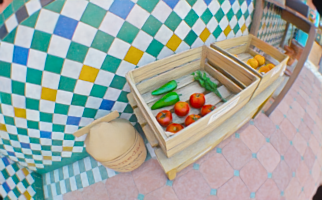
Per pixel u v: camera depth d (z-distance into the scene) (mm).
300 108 836
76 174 731
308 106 820
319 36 2202
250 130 822
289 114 830
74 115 541
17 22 187
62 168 756
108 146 469
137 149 607
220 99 491
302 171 471
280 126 782
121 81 555
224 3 496
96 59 433
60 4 247
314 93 905
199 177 677
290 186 451
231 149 758
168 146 293
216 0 470
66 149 660
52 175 710
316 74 1142
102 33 381
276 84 526
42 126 473
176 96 485
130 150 551
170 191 643
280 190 472
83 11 301
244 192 555
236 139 798
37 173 652
